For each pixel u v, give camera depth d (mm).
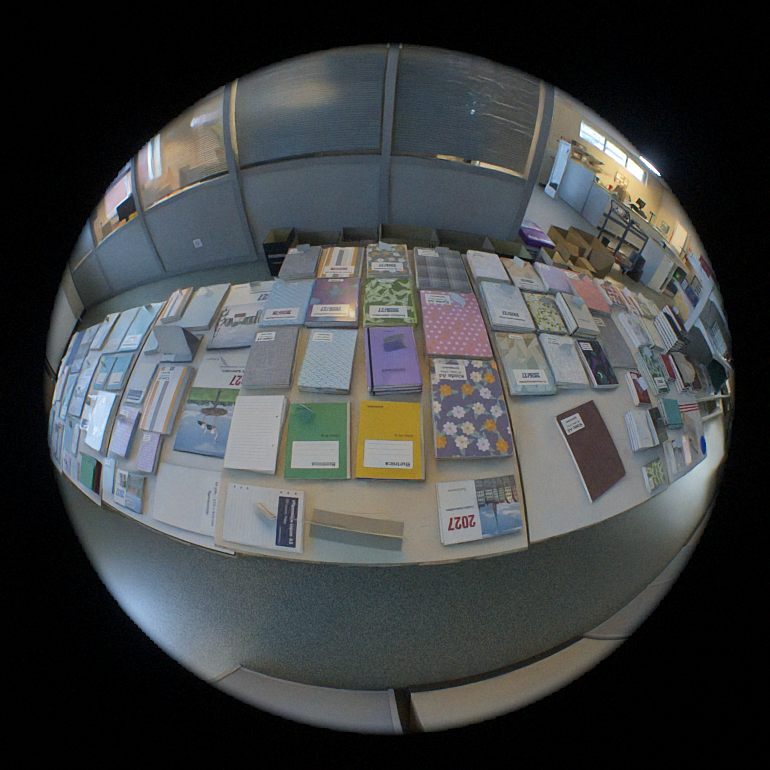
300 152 1287
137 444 740
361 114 1071
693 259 629
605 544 998
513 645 758
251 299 1118
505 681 528
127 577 669
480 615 871
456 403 715
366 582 954
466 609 891
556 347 855
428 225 1840
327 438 665
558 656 573
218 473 727
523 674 537
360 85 839
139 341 982
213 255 1895
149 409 801
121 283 1807
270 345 784
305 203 1631
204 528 631
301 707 356
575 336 937
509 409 752
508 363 805
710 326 760
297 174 1413
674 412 744
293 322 852
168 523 612
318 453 644
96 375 875
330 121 1098
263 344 785
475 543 559
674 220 2748
